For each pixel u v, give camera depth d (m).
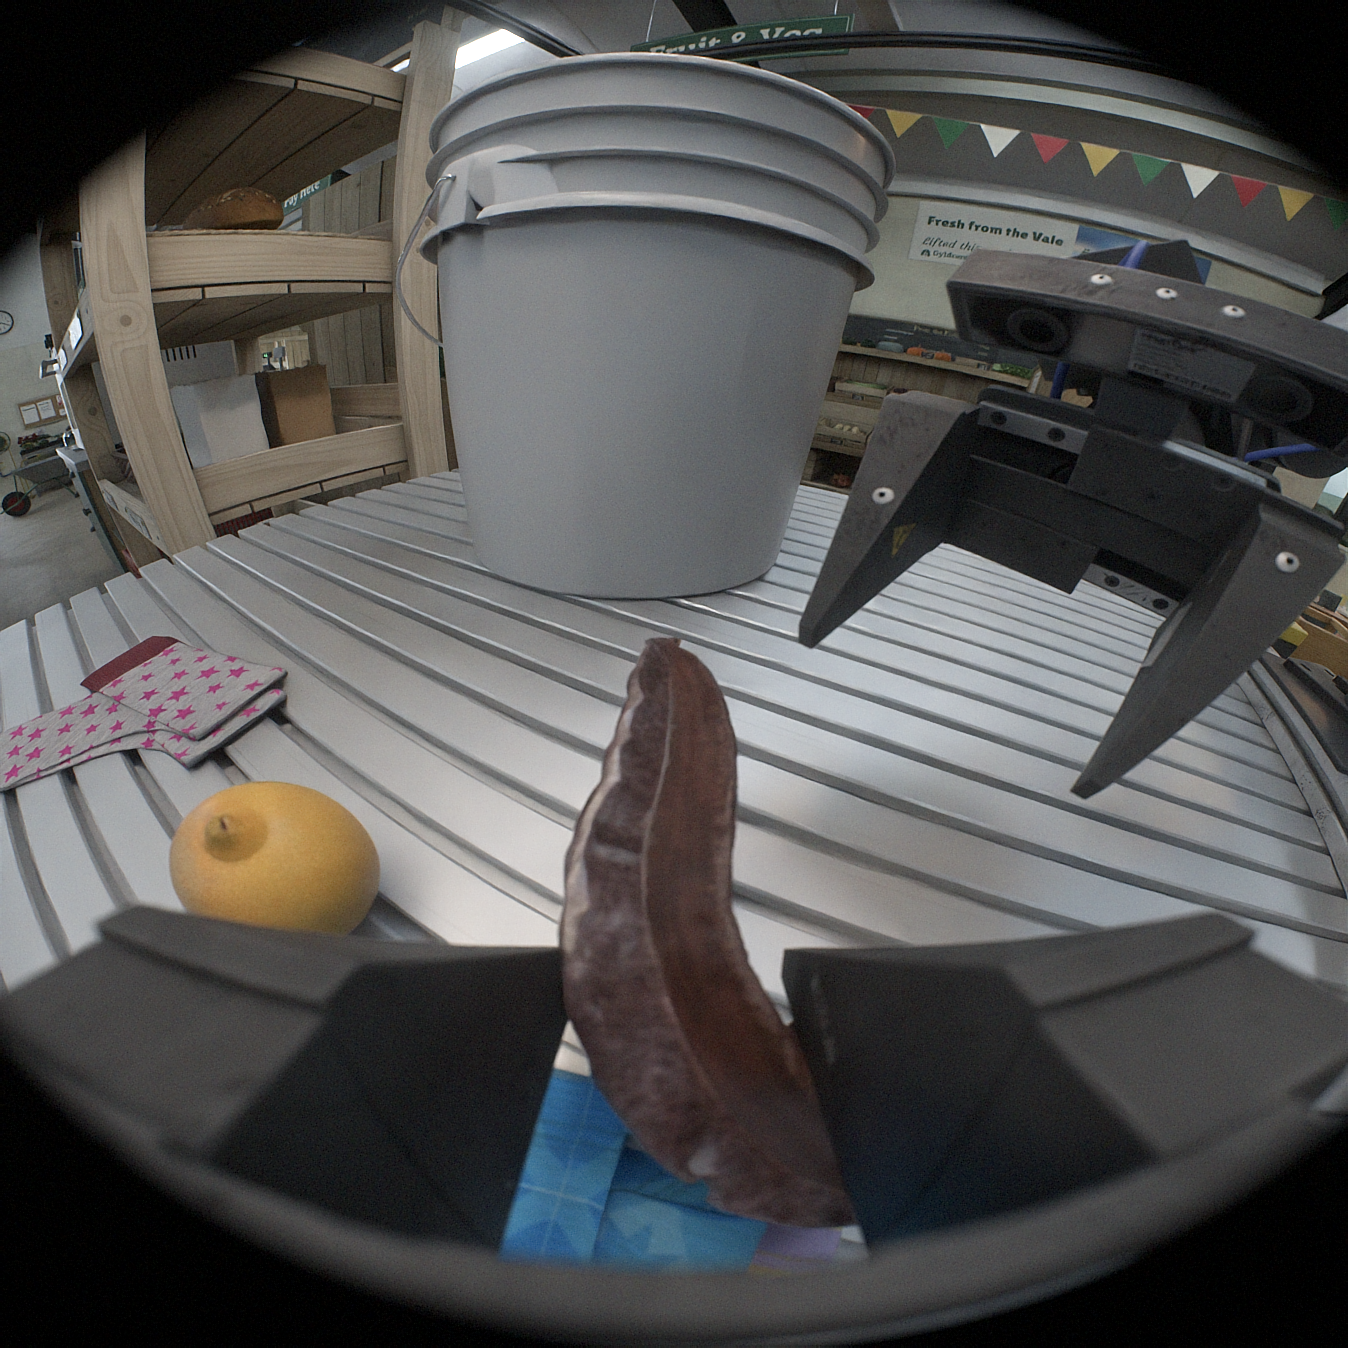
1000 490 0.153
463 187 0.143
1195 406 0.148
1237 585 0.084
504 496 0.289
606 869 0.101
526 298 0.192
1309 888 0.152
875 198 0.196
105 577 1.731
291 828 0.100
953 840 0.189
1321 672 0.272
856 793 0.220
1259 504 0.087
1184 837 0.190
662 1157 0.053
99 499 1.122
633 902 0.099
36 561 1.841
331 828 0.111
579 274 0.181
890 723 0.253
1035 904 0.162
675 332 0.208
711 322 0.208
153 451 0.342
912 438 0.130
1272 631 0.079
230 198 0.265
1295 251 1.236
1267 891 0.155
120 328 0.238
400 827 0.168
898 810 0.216
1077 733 0.266
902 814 0.201
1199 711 0.088
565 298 0.191
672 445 0.257
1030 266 0.093
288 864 0.094
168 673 0.205
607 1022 0.073
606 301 0.192
